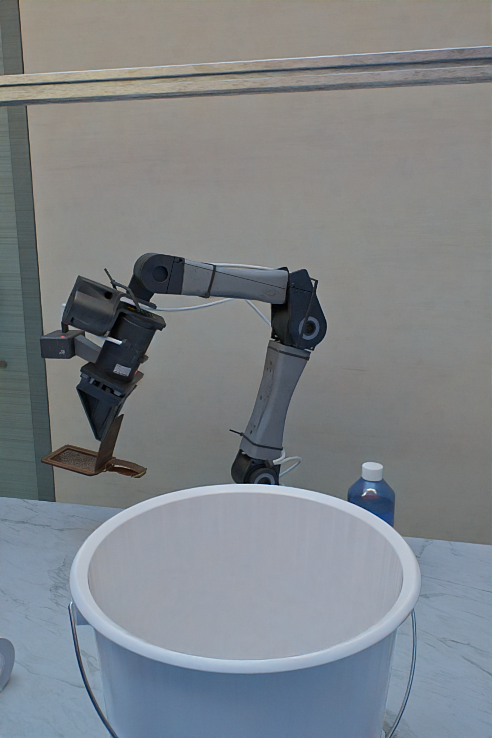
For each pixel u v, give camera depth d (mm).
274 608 649
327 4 1227
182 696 405
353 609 590
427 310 1304
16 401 1606
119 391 897
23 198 1469
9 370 1591
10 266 1527
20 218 1482
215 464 1500
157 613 615
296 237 1338
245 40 1278
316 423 1416
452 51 868
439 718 679
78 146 1413
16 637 816
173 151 1363
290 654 650
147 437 1529
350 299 1338
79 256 1470
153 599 610
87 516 1158
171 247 1411
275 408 1007
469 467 1353
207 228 1381
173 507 616
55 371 1553
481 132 1209
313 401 1407
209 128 1333
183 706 407
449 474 1367
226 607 652
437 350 1317
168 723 417
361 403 1381
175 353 1464
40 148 1436
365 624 574
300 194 1317
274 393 1003
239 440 1471
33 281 1509
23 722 675
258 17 1262
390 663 469
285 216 1334
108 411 944
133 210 1414
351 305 1340
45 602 892
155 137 1366
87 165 1417
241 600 653
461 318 1291
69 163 1427
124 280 1456
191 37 1302
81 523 1131
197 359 1453
